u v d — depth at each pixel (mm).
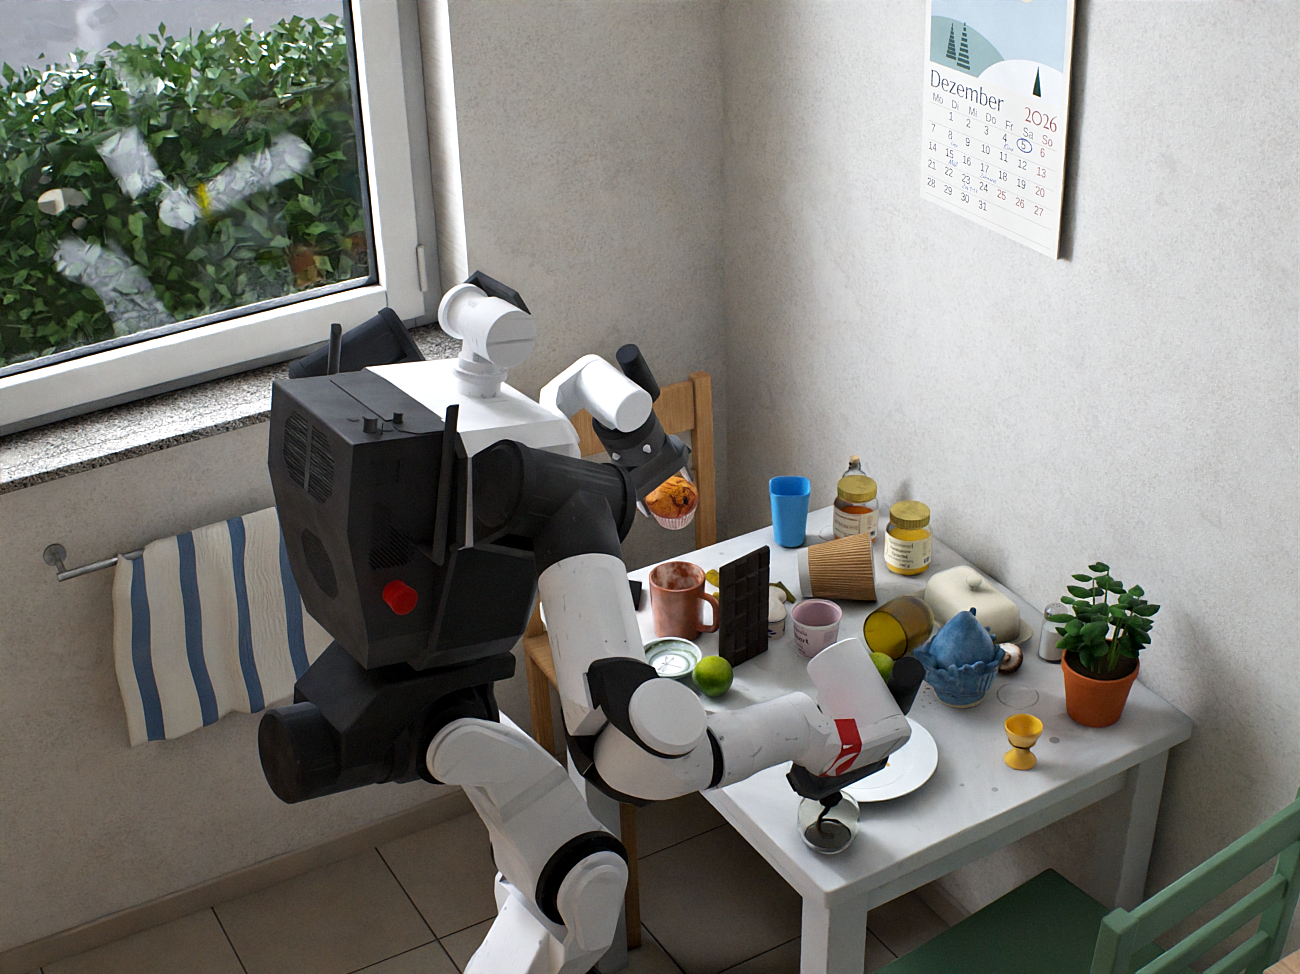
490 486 1723
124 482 2647
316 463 1809
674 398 2963
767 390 3069
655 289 3023
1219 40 1916
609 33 2758
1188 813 2349
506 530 1708
